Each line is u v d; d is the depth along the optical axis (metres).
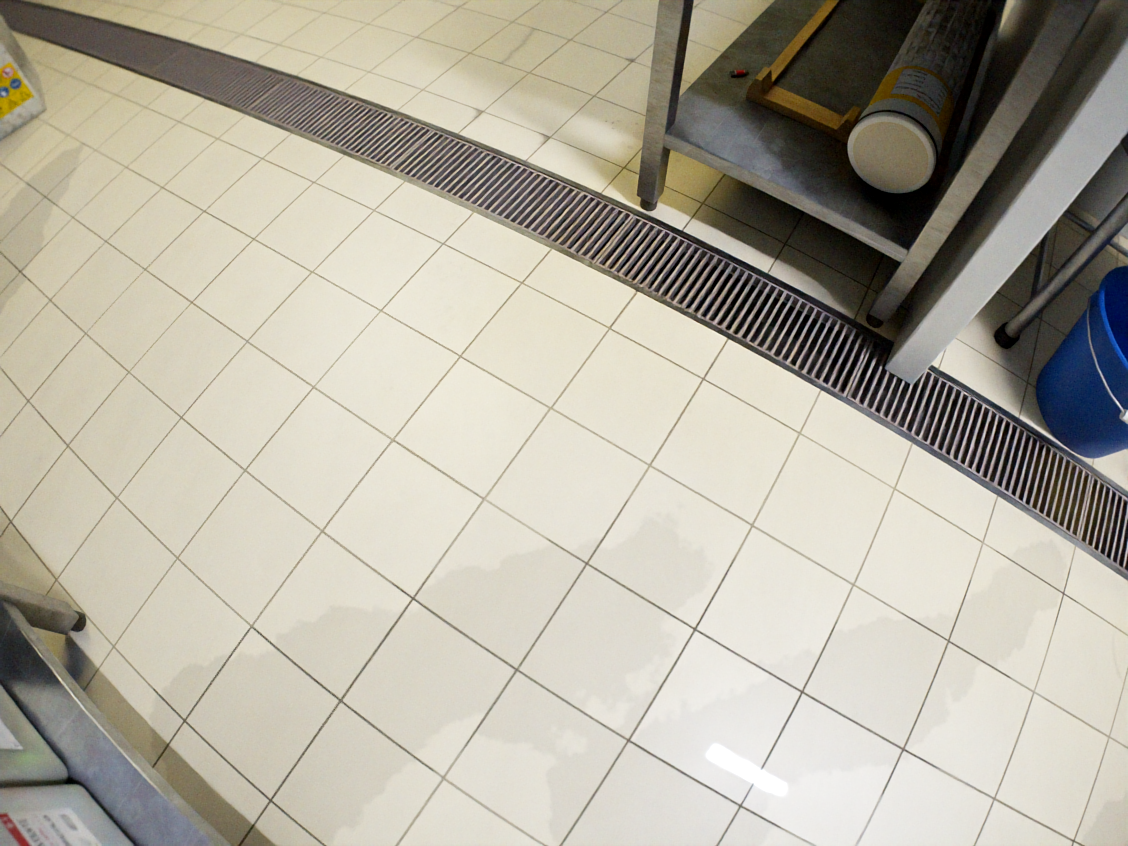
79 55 1.540
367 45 1.437
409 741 0.802
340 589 0.887
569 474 0.962
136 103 1.389
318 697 0.823
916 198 0.948
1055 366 0.957
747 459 0.972
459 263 1.126
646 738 0.807
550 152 1.248
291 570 0.897
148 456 0.970
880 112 0.828
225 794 0.760
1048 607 0.866
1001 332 1.051
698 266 1.127
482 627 0.868
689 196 1.198
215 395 1.017
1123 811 0.722
